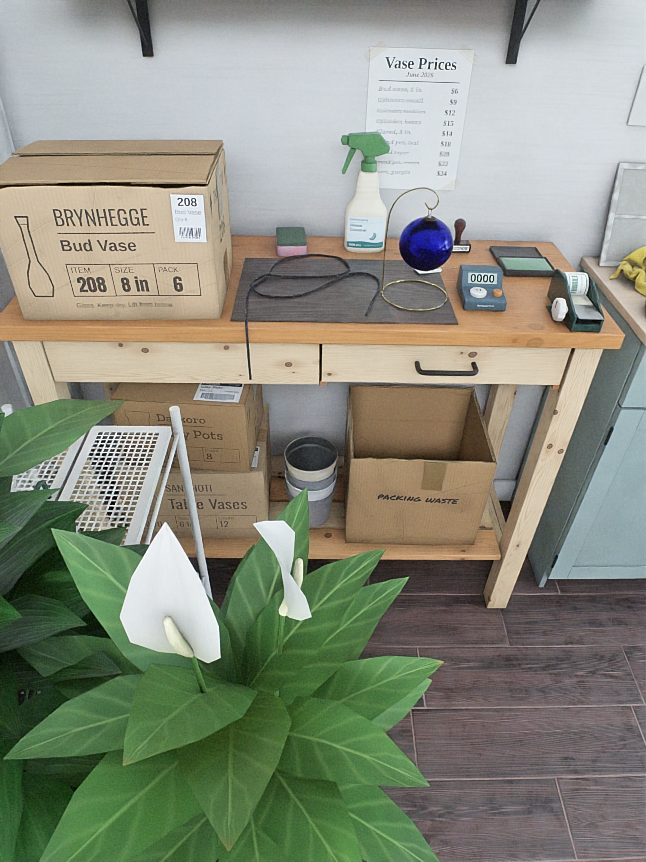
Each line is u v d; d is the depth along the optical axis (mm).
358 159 1297
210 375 1153
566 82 1195
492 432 1687
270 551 394
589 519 1487
